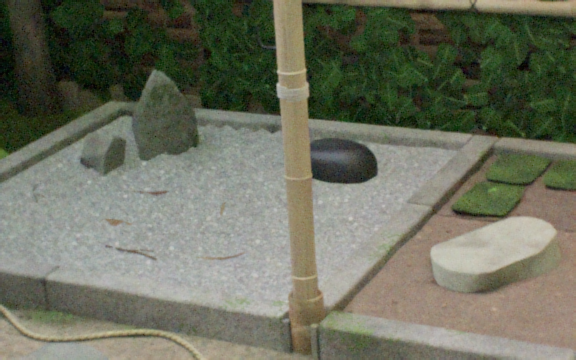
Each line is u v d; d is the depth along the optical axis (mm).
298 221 2013
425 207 2459
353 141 2691
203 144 2910
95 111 3133
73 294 2254
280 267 2287
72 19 3241
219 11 3049
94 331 2201
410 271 2244
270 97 3064
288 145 1975
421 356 1984
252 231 2450
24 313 2280
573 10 2673
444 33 2864
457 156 2693
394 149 2816
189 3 3103
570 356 1909
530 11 2716
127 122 3103
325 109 3011
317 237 2406
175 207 2574
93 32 3279
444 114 2885
